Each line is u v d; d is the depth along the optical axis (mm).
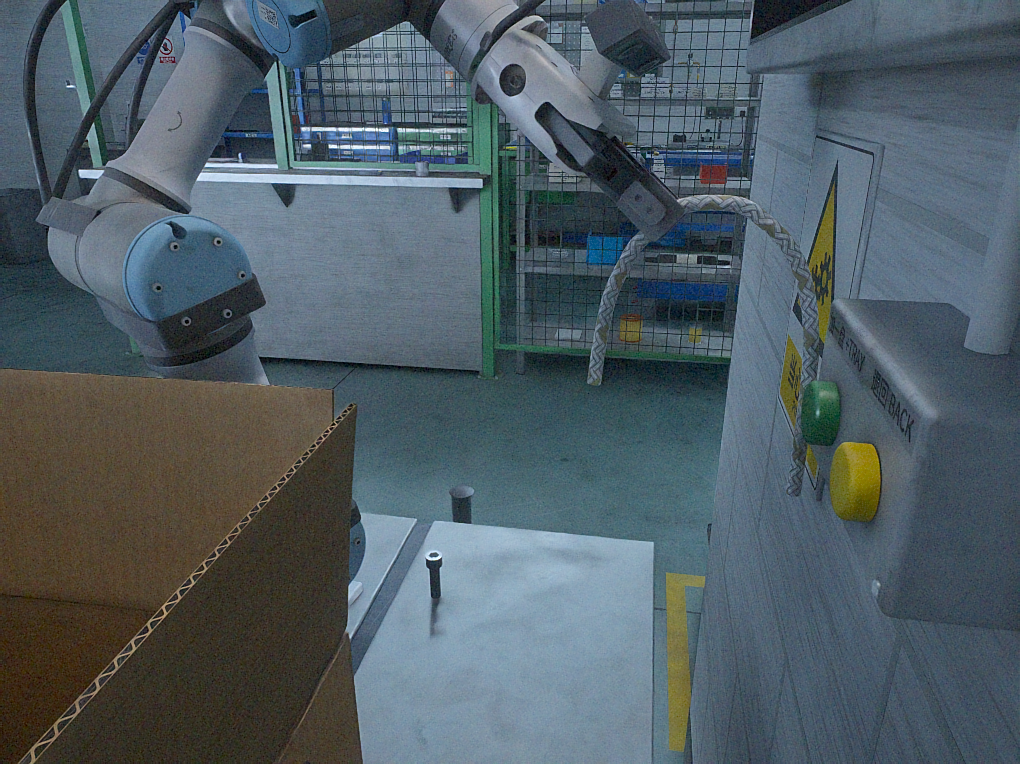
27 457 445
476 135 3030
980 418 226
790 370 681
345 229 3271
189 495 433
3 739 521
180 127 535
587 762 599
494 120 2995
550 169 3117
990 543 239
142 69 580
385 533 905
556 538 895
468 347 3380
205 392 420
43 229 5703
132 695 214
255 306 485
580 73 517
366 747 612
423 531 918
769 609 727
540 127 498
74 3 3129
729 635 982
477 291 3272
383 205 3200
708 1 2953
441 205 3156
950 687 321
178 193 540
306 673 371
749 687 808
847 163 531
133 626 459
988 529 237
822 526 550
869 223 479
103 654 472
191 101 537
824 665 520
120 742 212
